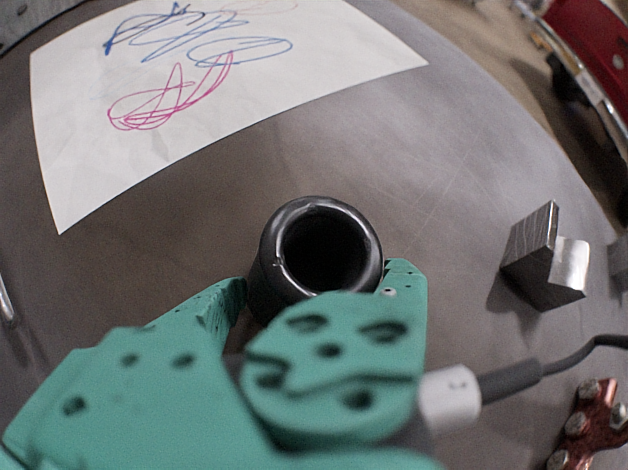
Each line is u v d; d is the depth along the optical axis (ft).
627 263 0.606
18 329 0.305
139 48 0.566
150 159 0.466
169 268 0.412
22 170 0.396
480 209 0.595
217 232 0.449
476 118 0.733
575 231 0.687
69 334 0.335
